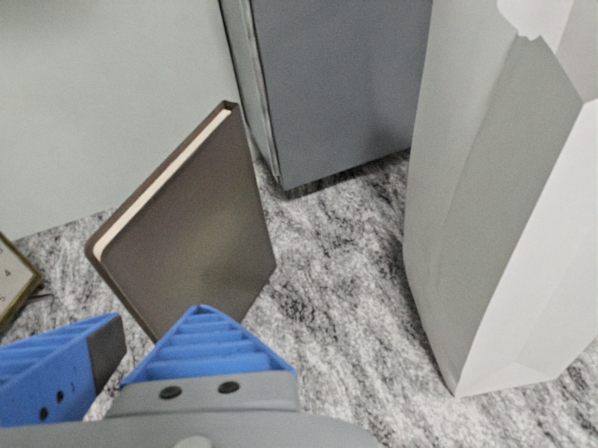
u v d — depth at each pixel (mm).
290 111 483
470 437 422
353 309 516
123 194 659
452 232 352
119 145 601
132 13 494
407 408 443
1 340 533
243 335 129
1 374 120
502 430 423
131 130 592
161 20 510
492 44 271
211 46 553
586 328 364
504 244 272
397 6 442
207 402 88
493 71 275
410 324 498
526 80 237
